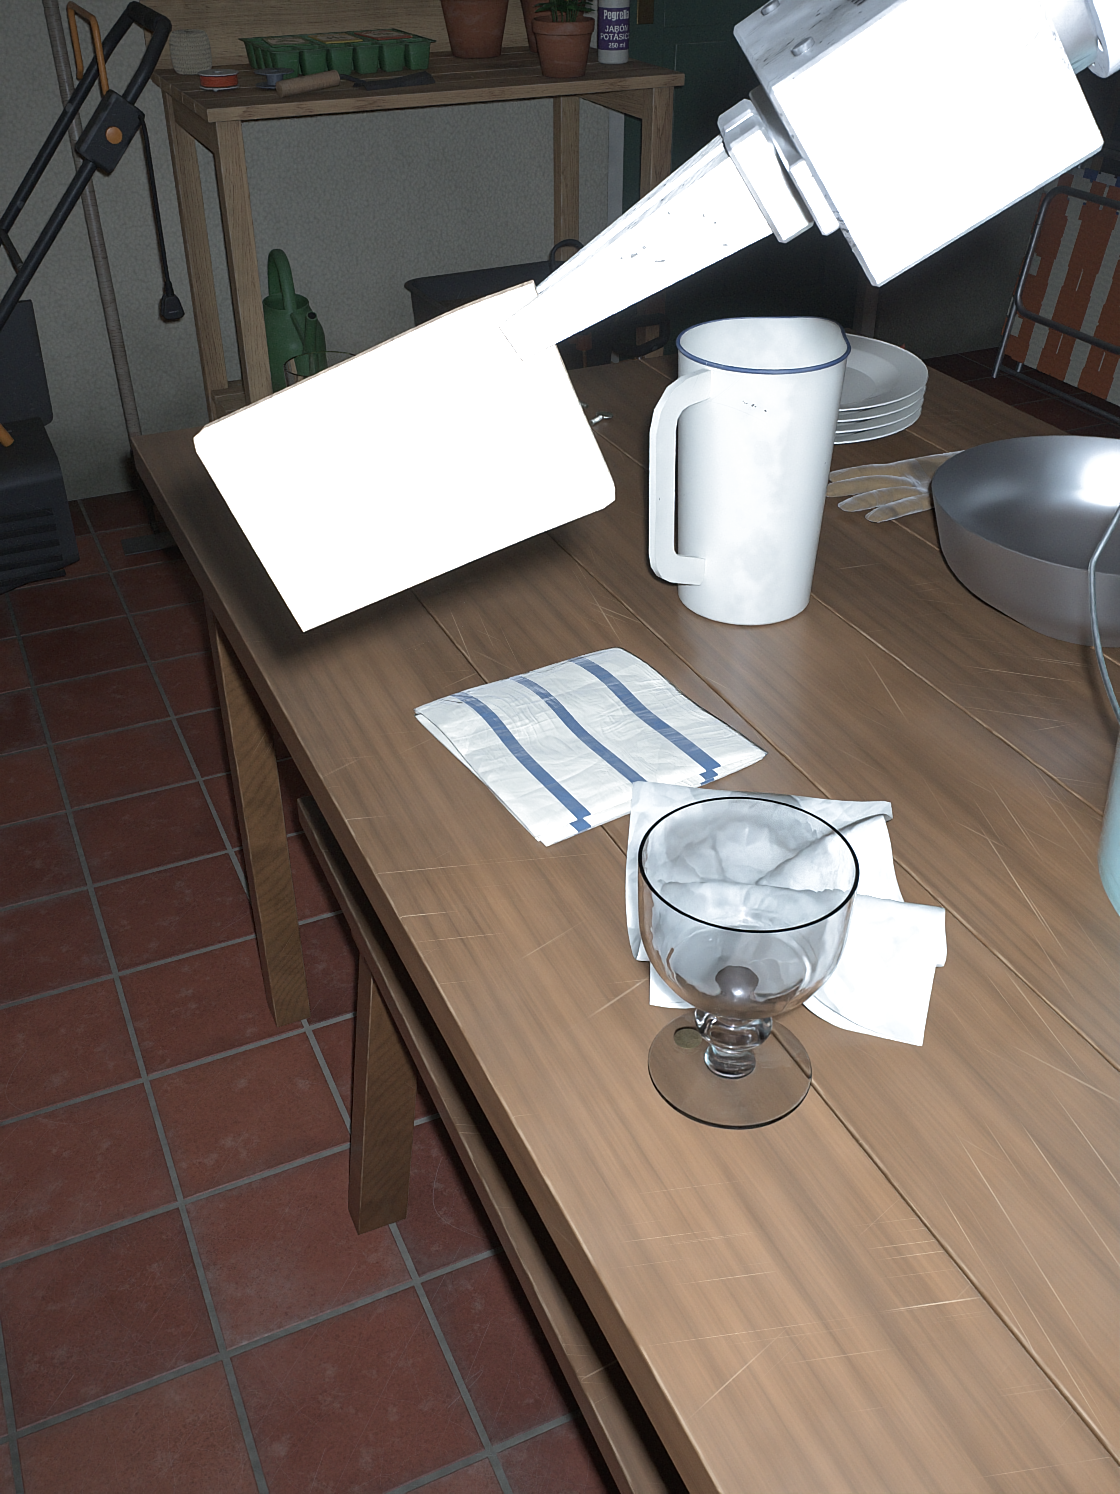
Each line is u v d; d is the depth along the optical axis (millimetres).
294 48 2643
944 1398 548
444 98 2537
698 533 1043
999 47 354
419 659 1028
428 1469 1291
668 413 952
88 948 1885
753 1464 526
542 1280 938
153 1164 1583
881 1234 611
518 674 1010
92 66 2464
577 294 442
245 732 1525
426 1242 1496
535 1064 694
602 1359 890
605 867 824
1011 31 352
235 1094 1669
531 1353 1388
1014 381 3763
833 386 979
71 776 2223
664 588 1121
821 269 3713
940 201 374
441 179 3109
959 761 916
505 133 3118
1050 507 1163
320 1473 1288
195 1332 1408
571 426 474
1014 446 1146
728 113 436
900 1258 601
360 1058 1399
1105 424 3497
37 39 2657
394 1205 1501
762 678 1004
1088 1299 584
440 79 2645
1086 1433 536
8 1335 1405
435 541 496
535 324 449
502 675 1008
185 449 1369
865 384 1410
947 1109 670
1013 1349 565
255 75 2689
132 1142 1609
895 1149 650
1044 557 1146
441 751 927
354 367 463
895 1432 536
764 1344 567
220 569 1151
